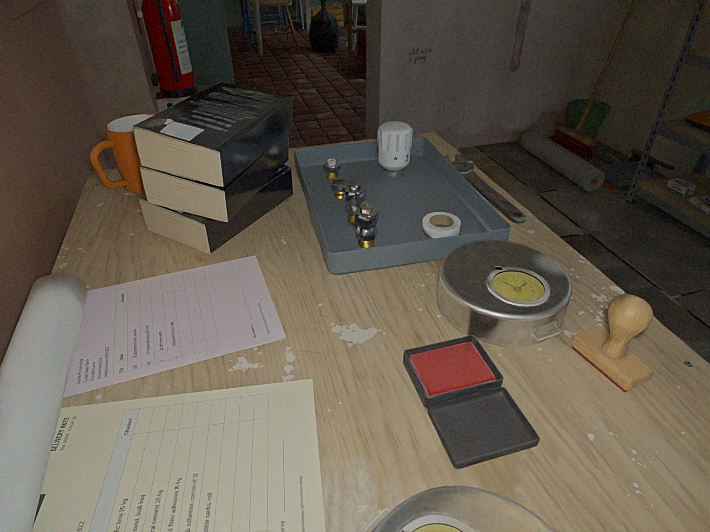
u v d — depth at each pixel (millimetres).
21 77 659
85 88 1832
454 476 340
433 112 2707
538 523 276
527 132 2791
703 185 2248
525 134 2792
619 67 2722
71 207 766
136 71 1848
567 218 2214
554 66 2759
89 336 455
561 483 335
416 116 2692
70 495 329
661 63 2464
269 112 578
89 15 1707
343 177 729
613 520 315
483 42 2557
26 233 589
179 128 516
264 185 621
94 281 526
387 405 390
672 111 2450
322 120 3298
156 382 410
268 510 320
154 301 496
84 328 464
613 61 2756
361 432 369
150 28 1898
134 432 369
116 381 410
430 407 378
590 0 2594
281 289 513
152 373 418
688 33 1887
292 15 6214
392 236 593
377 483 336
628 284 1804
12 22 661
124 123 690
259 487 333
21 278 556
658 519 315
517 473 342
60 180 738
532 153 2745
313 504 323
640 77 2600
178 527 311
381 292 508
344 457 352
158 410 386
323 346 444
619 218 2201
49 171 700
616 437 365
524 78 2748
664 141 2525
